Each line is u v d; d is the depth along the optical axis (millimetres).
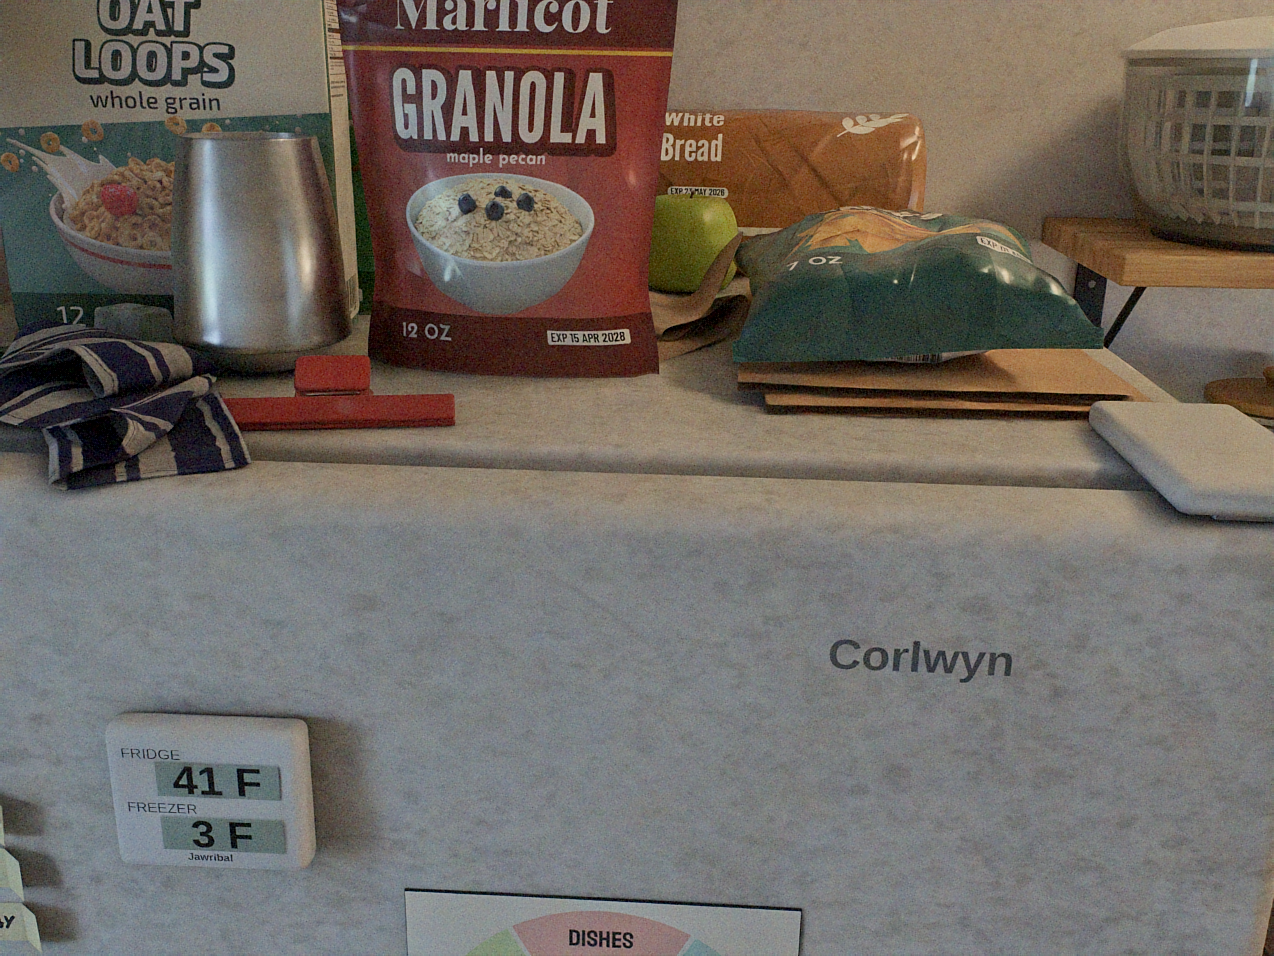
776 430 572
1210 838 506
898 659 489
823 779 508
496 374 662
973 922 525
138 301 726
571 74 615
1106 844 510
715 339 748
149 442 520
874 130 943
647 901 530
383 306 677
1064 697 490
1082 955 527
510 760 514
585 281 635
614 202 630
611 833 522
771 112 967
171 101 691
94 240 714
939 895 522
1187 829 505
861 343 621
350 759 518
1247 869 510
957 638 485
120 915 550
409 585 492
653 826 520
